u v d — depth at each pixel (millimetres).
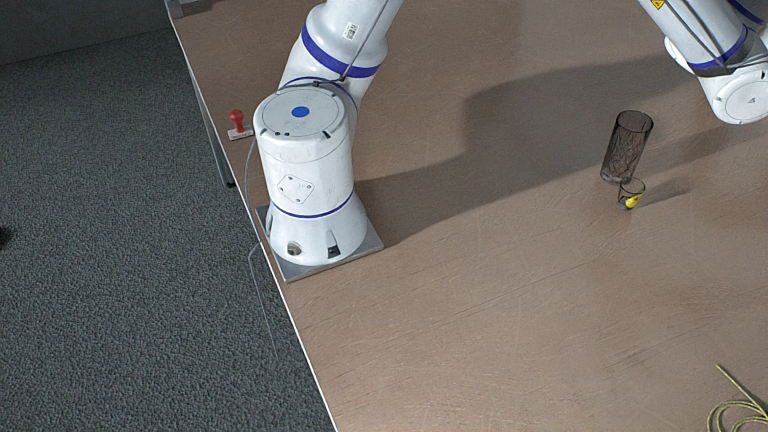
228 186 2357
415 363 1011
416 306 1088
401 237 1199
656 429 927
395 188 1293
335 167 1011
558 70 1577
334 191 1046
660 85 1525
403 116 1459
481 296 1100
